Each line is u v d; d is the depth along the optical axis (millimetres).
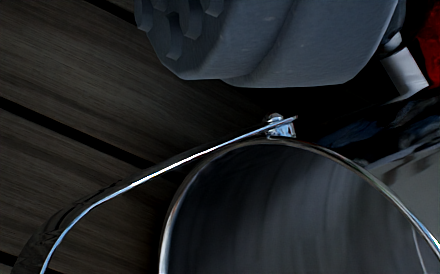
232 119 516
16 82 458
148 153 489
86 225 469
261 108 526
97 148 477
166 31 80
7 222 449
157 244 487
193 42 77
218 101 513
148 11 86
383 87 571
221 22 71
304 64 74
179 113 501
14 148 455
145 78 493
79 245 466
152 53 496
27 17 464
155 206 488
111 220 476
